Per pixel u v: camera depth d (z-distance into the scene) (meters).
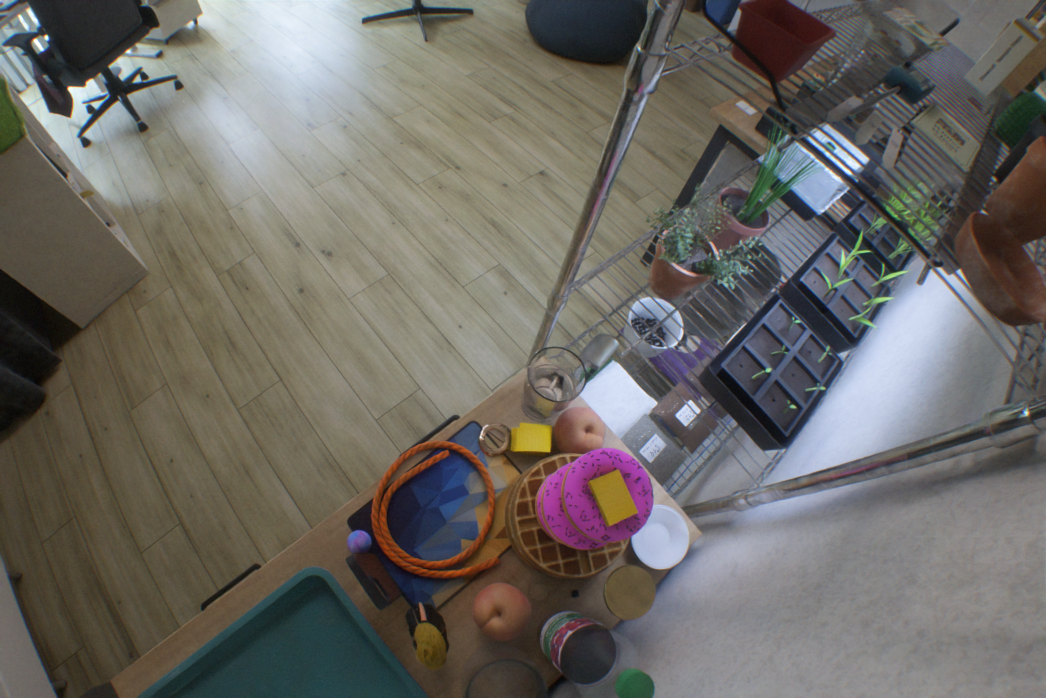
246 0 2.579
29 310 1.382
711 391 0.615
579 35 2.138
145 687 0.519
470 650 0.579
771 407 0.572
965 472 0.281
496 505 0.653
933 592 0.226
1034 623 0.143
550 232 1.802
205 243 1.708
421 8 2.382
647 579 0.542
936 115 0.340
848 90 0.349
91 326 1.544
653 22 0.281
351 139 1.963
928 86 0.333
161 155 1.910
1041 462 0.208
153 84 2.014
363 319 1.608
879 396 0.545
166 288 1.621
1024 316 0.216
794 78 1.223
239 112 2.037
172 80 2.170
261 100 2.077
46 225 1.149
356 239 1.739
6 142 0.893
